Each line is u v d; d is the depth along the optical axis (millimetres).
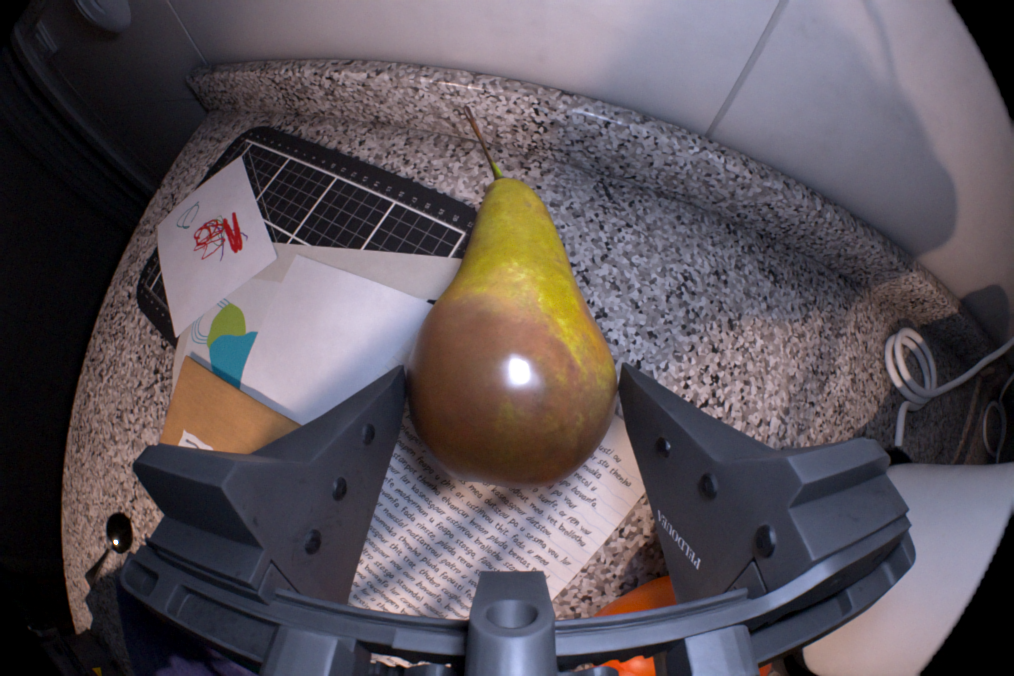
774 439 187
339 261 220
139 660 121
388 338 205
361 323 208
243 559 51
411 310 209
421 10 171
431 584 168
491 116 219
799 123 150
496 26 172
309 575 67
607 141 208
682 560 76
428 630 51
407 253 221
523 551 174
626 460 186
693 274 218
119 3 95
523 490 184
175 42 203
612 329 209
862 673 58
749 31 120
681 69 159
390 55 209
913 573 66
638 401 105
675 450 84
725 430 77
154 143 396
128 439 188
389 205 231
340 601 78
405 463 186
